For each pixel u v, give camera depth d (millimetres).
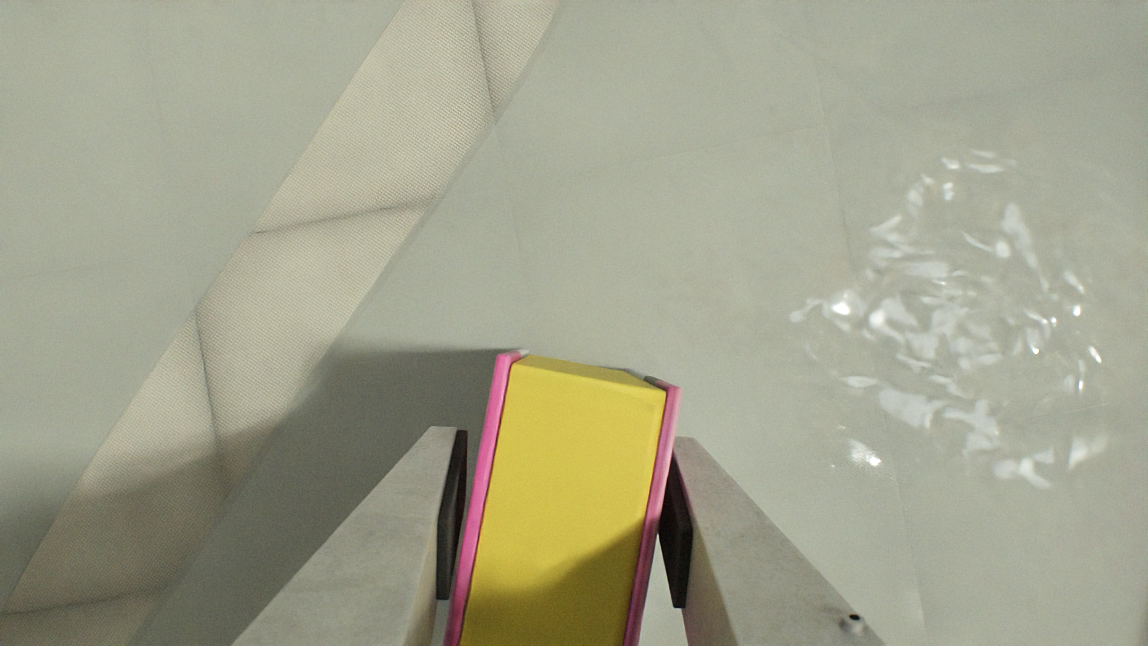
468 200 254
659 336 253
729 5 256
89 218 252
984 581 252
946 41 256
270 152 253
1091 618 253
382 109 254
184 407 251
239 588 250
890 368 254
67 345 251
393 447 252
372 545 131
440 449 164
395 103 254
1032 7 257
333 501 251
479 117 254
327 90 254
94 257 252
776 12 256
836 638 115
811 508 252
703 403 253
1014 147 256
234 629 250
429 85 254
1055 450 254
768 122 255
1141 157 256
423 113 254
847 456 253
